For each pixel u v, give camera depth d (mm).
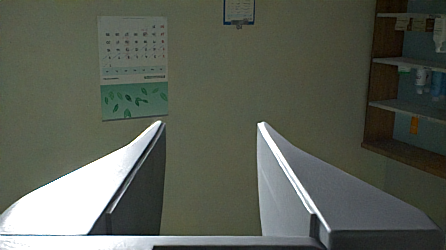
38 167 1915
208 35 2117
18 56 1783
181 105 2139
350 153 2694
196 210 2311
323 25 2393
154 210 132
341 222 82
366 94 2641
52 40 1824
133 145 126
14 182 1886
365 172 2787
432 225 82
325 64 2459
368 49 2568
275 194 121
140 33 1974
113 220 88
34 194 93
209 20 2102
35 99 1847
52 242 74
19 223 81
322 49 2426
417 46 2528
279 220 116
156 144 133
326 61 2457
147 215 122
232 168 2349
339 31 2449
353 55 2530
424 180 2605
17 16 1749
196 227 2335
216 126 2249
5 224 80
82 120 1951
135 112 2047
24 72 1806
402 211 87
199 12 2071
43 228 79
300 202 95
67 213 85
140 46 1987
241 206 2431
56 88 1873
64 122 1919
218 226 2395
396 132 2724
